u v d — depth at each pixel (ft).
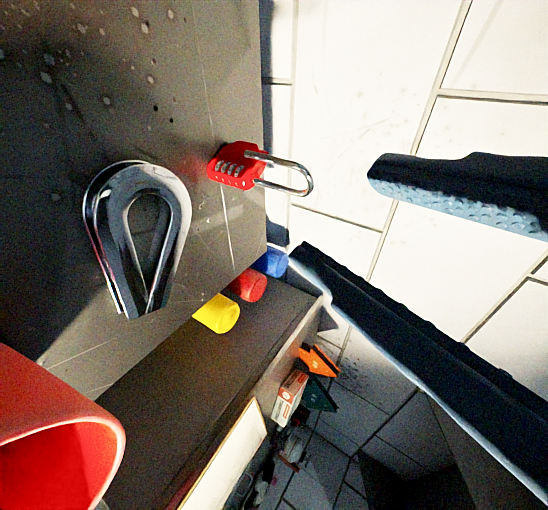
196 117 0.648
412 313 0.215
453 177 0.261
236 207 0.925
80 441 0.454
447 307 1.437
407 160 0.310
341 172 1.341
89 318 0.613
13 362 0.394
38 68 0.389
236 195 0.899
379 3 0.904
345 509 3.350
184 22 0.538
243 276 1.505
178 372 1.530
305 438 3.961
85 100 0.450
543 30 0.743
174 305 0.847
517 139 0.900
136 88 0.510
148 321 0.777
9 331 0.487
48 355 0.565
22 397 0.320
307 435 3.992
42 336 0.540
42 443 0.469
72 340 0.598
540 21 0.737
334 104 1.174
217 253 0.935
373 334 0.224
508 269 1.151
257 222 1.084
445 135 1.008
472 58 0.852
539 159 0.218
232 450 1.366
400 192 0.337
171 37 0.528
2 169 0.397
